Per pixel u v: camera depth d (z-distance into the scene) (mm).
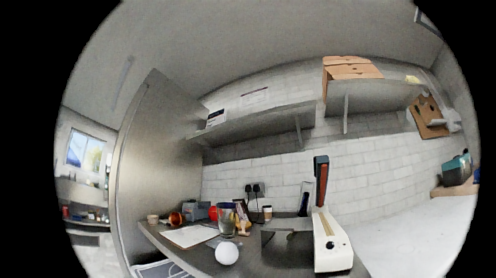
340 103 609
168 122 685
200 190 924
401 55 490
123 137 362
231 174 917
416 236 142
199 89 1260
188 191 802
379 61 678
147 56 555
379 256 180
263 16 536
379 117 626
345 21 460
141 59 542
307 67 935
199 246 310
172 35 495
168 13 272
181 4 252
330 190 660
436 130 340
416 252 89
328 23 533
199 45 704
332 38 675
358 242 312
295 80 938
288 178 766
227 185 907
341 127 720
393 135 563
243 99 1075
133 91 855
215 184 949
